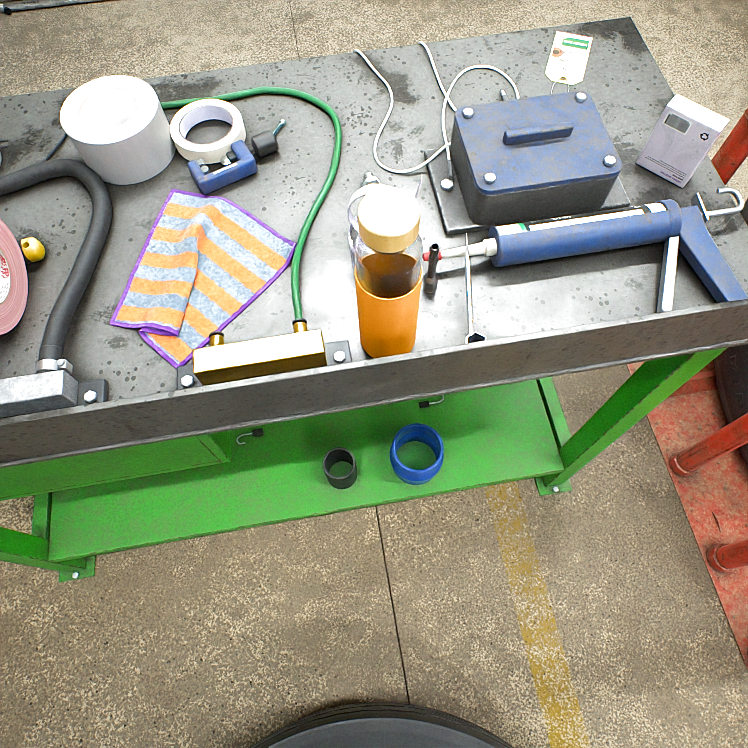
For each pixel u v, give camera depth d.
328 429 1.402
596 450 1.225
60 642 1.382
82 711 1.321
